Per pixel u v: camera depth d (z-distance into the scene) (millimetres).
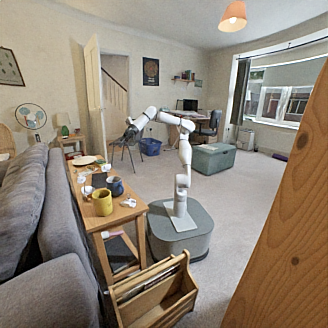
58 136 2558
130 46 2792
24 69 2100
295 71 3009
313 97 221
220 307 864
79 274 460
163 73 3395
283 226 296
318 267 262
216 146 2672
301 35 2465
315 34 2411
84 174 1025
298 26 2451
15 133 2284
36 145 1141
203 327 782
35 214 501
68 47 2283
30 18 1991
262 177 2533
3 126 1973
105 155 2478
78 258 537
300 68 2941
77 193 827
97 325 583
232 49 3395
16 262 491
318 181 237
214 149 2486
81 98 2668
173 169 2732
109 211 678
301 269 284
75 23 2233
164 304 834
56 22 2122
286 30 2557
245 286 405
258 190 2143
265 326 379
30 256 711
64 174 935
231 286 974
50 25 2100
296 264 289
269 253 331
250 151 3917
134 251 1005
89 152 3096
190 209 1280
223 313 838
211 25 2473
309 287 280
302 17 2272
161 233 1037
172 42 3207
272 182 2374
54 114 2508
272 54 3210
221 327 533
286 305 323
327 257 249
